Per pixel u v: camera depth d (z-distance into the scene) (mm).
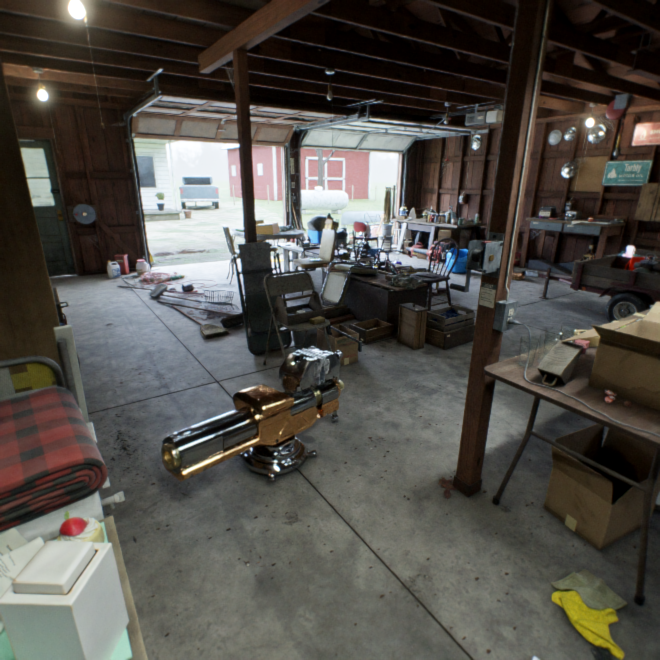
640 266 4754
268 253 3870
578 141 7270
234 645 1424
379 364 3635
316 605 1561
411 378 3380
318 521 1948
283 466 2226
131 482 2189
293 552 1784
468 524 1938
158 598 1582
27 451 970
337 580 1660
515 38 1504
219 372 3456
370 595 1601
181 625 1487
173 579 1658
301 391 2391
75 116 6341
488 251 1650
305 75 4903
